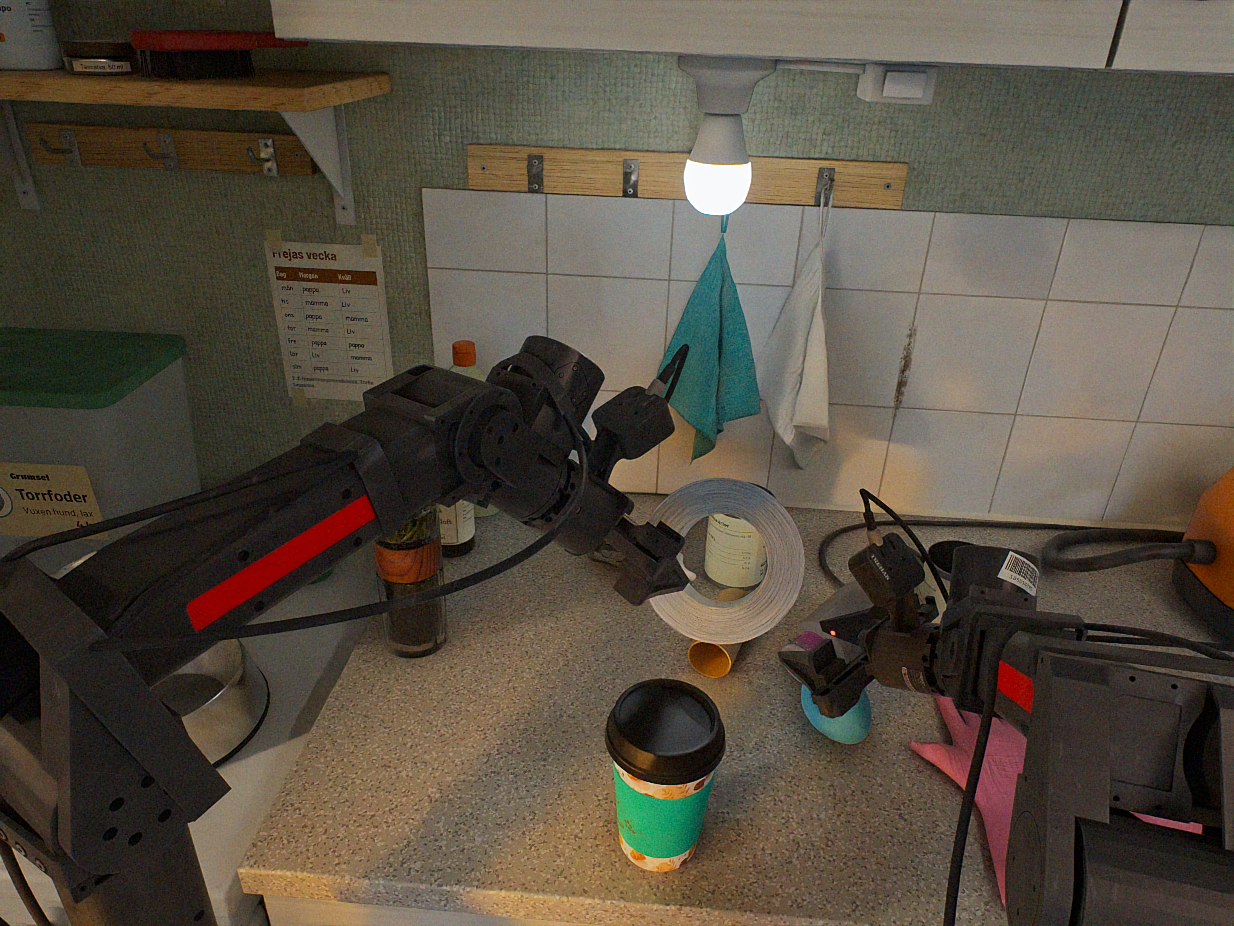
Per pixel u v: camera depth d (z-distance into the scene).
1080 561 0.973
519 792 0.718
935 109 0.928
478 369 1.102
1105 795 0.330
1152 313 1.004
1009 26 0.582
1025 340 1.031
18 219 1.064
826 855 0.673
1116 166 0.941
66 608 0.328
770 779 0.739
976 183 0.960
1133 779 0.353
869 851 0.678
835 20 0.589
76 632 0.315
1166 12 0.572
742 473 1.144
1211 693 0.350
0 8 0.784
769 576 0.667
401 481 0.457
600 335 1.068
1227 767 0.328
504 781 0.728
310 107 0.752
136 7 0.940
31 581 0.348
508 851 0.667
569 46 0.609
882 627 0.701
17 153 1.019
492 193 0.996
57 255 1.082
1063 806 0.331
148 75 0.779
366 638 0.887
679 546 0.602
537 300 1.053
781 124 0.947
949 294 1.013
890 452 1.113
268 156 0.988
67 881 0.352
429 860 0.658
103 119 0.999
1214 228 0.955
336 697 0.810
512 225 1.012
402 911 0.687
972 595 0.625
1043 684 0.359
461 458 0.488
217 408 1.168
